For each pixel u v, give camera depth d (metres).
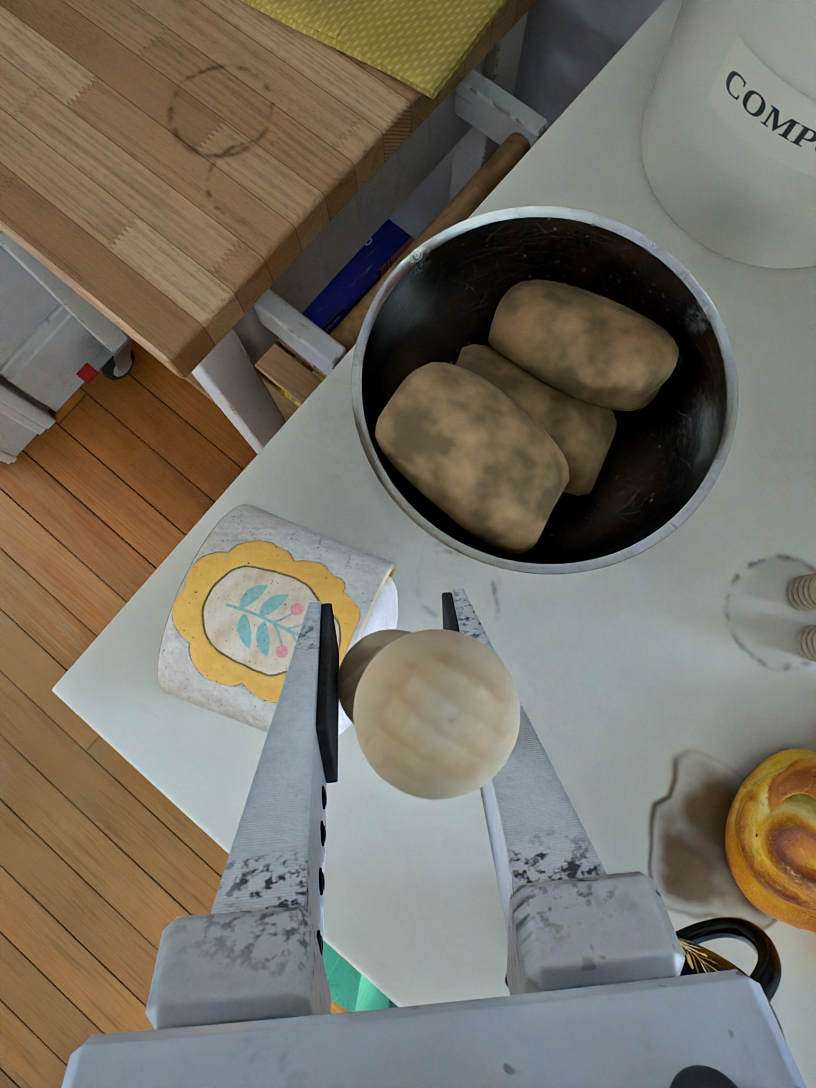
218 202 0.481
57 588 1.329
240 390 0.614
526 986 0.076
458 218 0.564
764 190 0.363
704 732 0.386
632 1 0.568
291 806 0.097
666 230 0.434
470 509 0.337
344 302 0.853
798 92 0.303
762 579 0.399
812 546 0.401
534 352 0.354
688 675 0.391
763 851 0.348
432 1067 0.058
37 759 1.280
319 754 0.112
